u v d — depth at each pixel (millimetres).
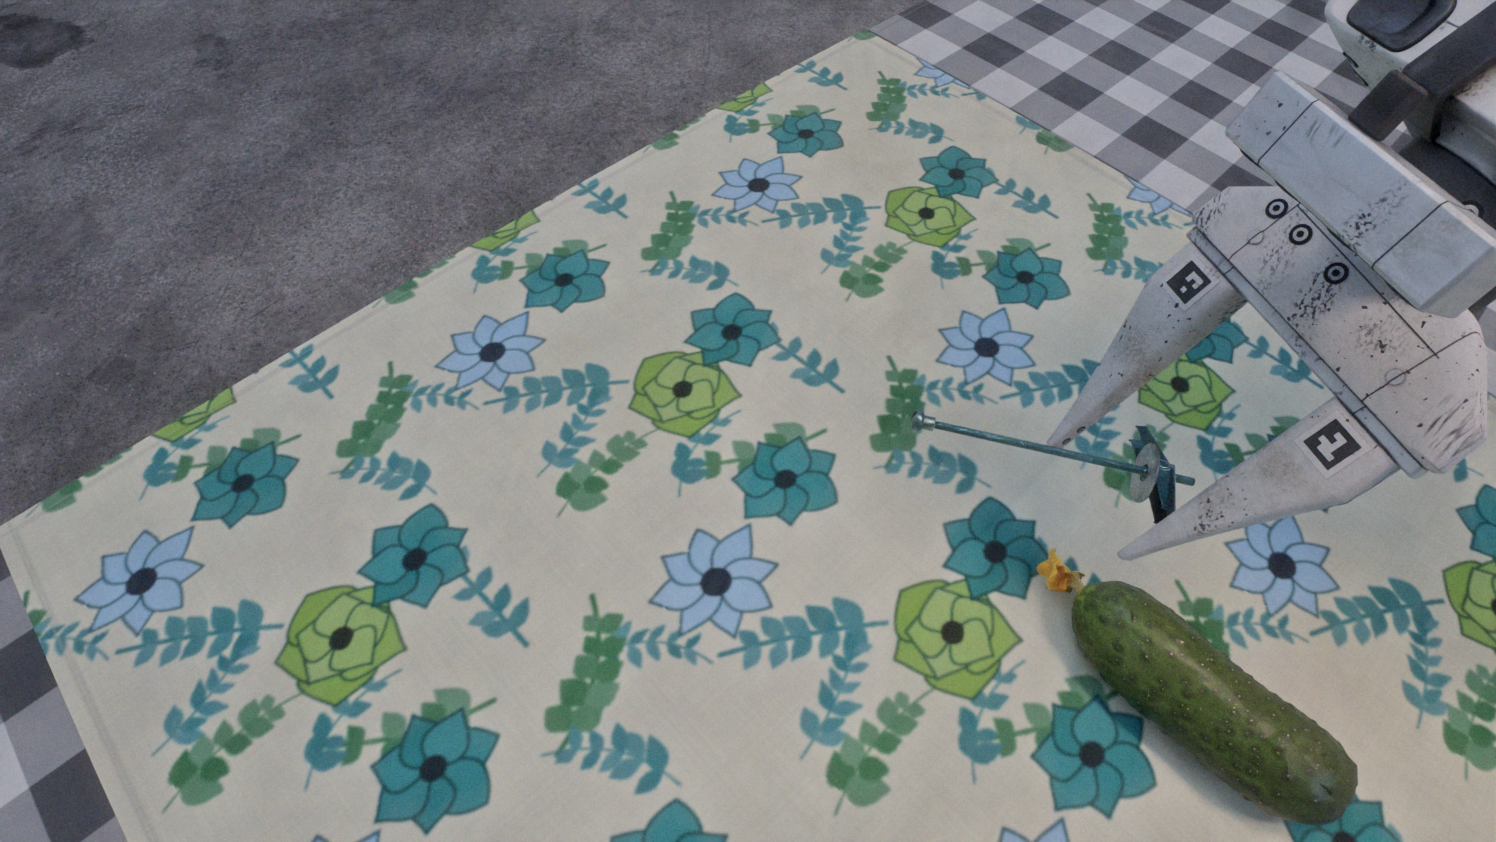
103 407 1430
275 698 393
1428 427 263
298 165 1809
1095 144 643
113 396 1444
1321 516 455
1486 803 366
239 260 1639
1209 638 414
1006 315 538
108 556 434
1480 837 358
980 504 459
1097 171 623
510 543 443
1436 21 262
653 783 375
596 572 434
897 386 504
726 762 380
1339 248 292
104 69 2038
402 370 508
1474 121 248
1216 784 373
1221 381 509
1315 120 246
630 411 492
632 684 401
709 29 2121
